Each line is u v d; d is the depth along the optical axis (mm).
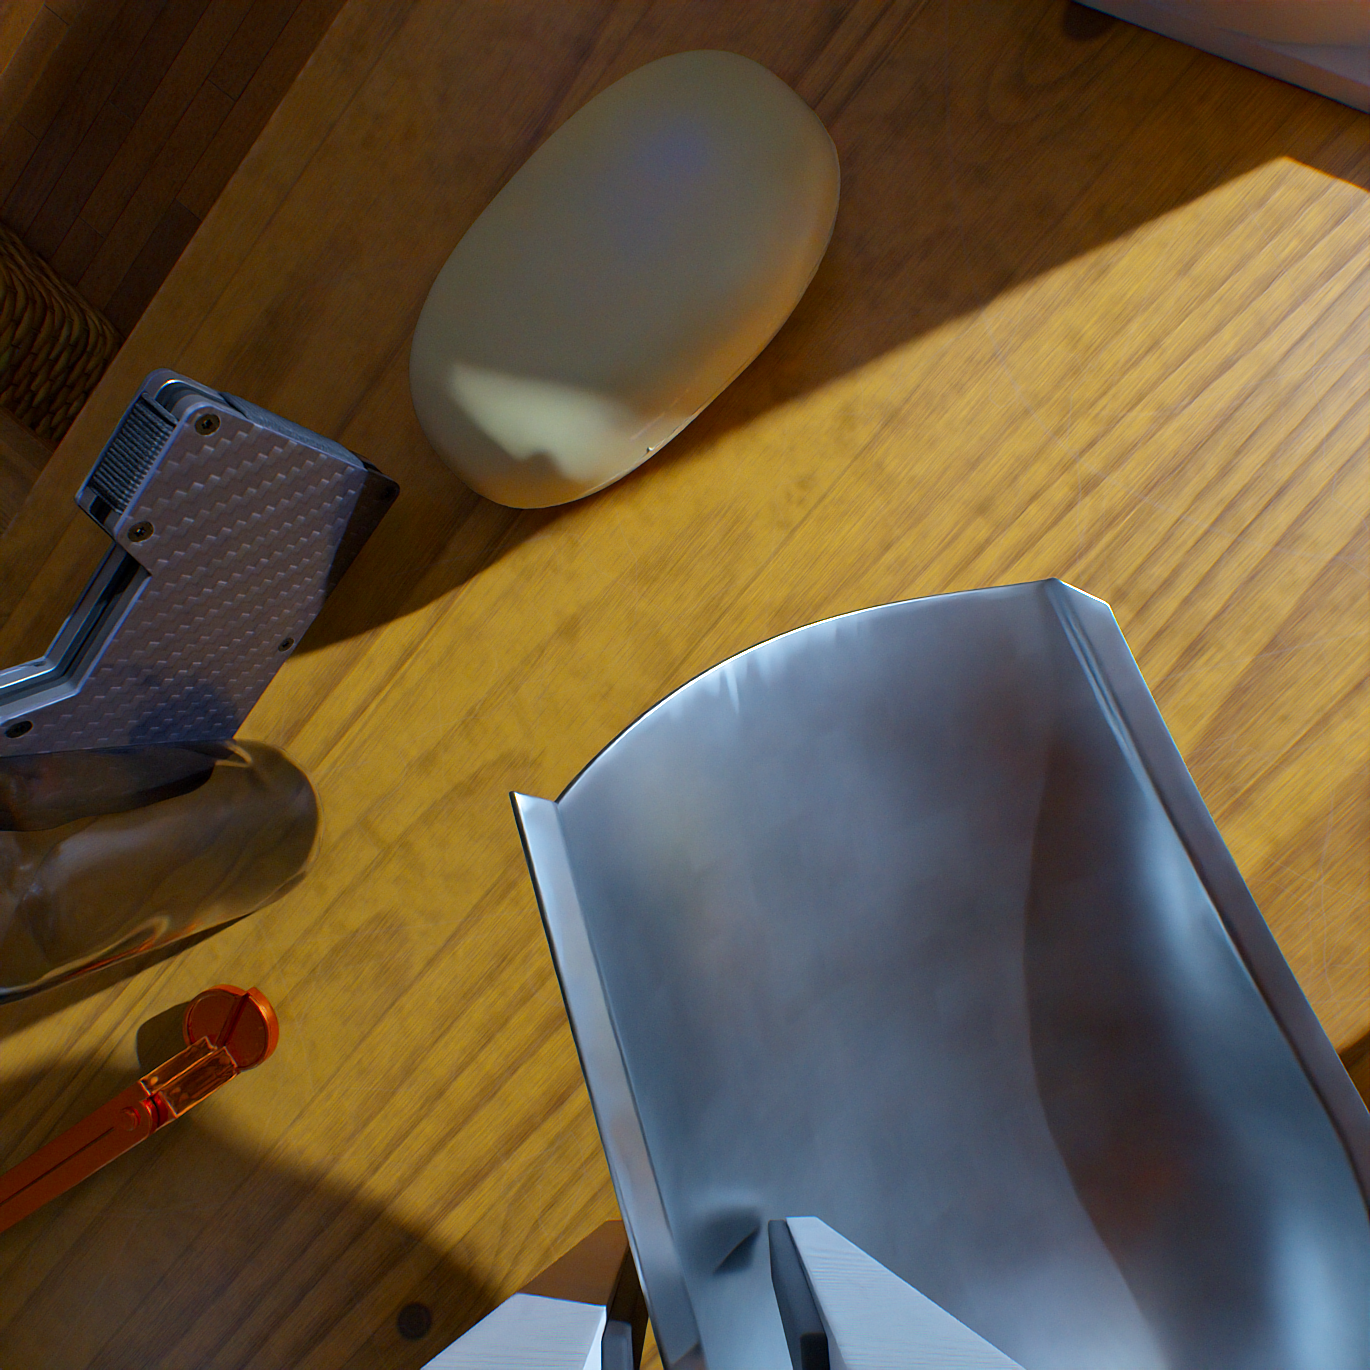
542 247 136
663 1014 74
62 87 1234
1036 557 150
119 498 116
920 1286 103
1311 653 141
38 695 130
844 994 95
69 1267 203
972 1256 107
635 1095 63
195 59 1183
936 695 93
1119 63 144
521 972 174
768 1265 87
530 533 171
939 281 152
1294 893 143
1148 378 145
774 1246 79
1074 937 103
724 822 82
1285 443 141
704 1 159
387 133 175
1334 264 138
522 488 147
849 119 154
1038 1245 109
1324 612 140
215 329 185
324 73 177
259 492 134
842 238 155
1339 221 138
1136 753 92
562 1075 173
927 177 152
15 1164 206
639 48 162
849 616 88
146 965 195
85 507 119
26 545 199
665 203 131
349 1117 185
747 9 158
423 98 173
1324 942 142
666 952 75
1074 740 94
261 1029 184
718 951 82
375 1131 183
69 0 1227
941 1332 54
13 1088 205
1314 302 139
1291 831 143
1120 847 97
